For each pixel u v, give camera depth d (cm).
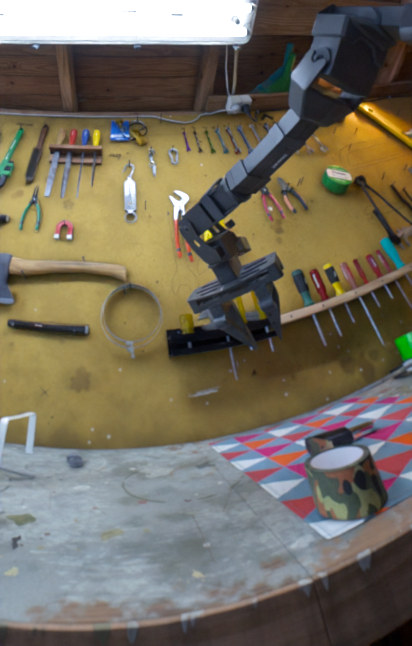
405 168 80.6
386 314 38.5
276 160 28.1
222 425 25.8
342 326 39.2
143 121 114.4
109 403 30.0
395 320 36.5
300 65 24.6
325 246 60.0
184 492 11.0
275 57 129.9
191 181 86.4
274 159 28.0
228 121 114.8
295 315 40.6
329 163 89.3
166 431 25.5
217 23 96.4
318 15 24.7
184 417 27.7
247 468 13.4
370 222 63.7
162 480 13.5
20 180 82.4
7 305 46.2
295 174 86.4
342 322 40.1
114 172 89.3
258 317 43.2
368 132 102.6
